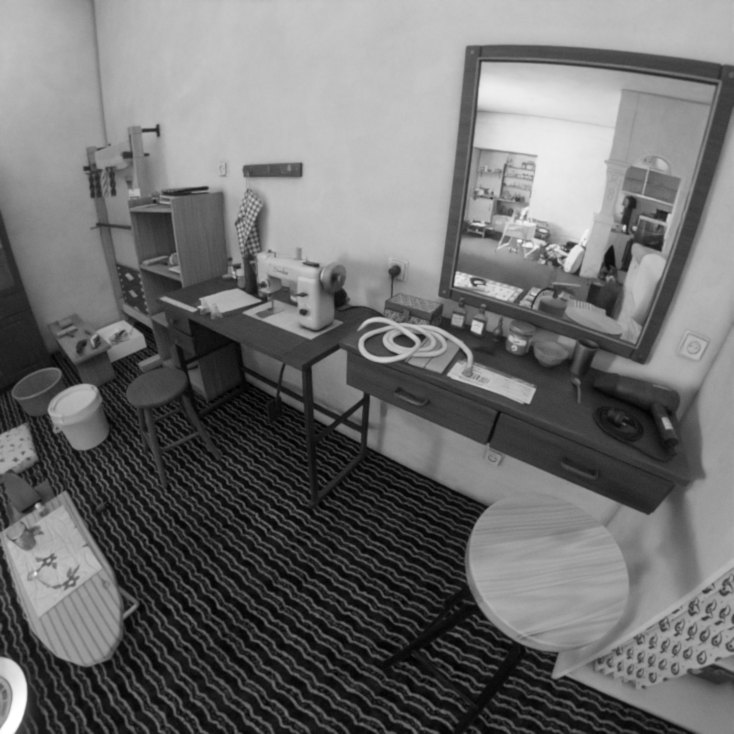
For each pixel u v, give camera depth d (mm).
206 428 1860
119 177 1879
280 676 885
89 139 2051
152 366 2324
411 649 796
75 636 708
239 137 1400
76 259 2376
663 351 840
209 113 1432
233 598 1097
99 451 1619
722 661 570
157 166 1877
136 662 837
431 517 1463
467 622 1063
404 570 1246
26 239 1966
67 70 1667
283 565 1235
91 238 2420
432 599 1144
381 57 909
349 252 1358
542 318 1012
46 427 1714
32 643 786
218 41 1195
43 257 2131
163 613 1001
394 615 1091
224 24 1132
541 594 465
